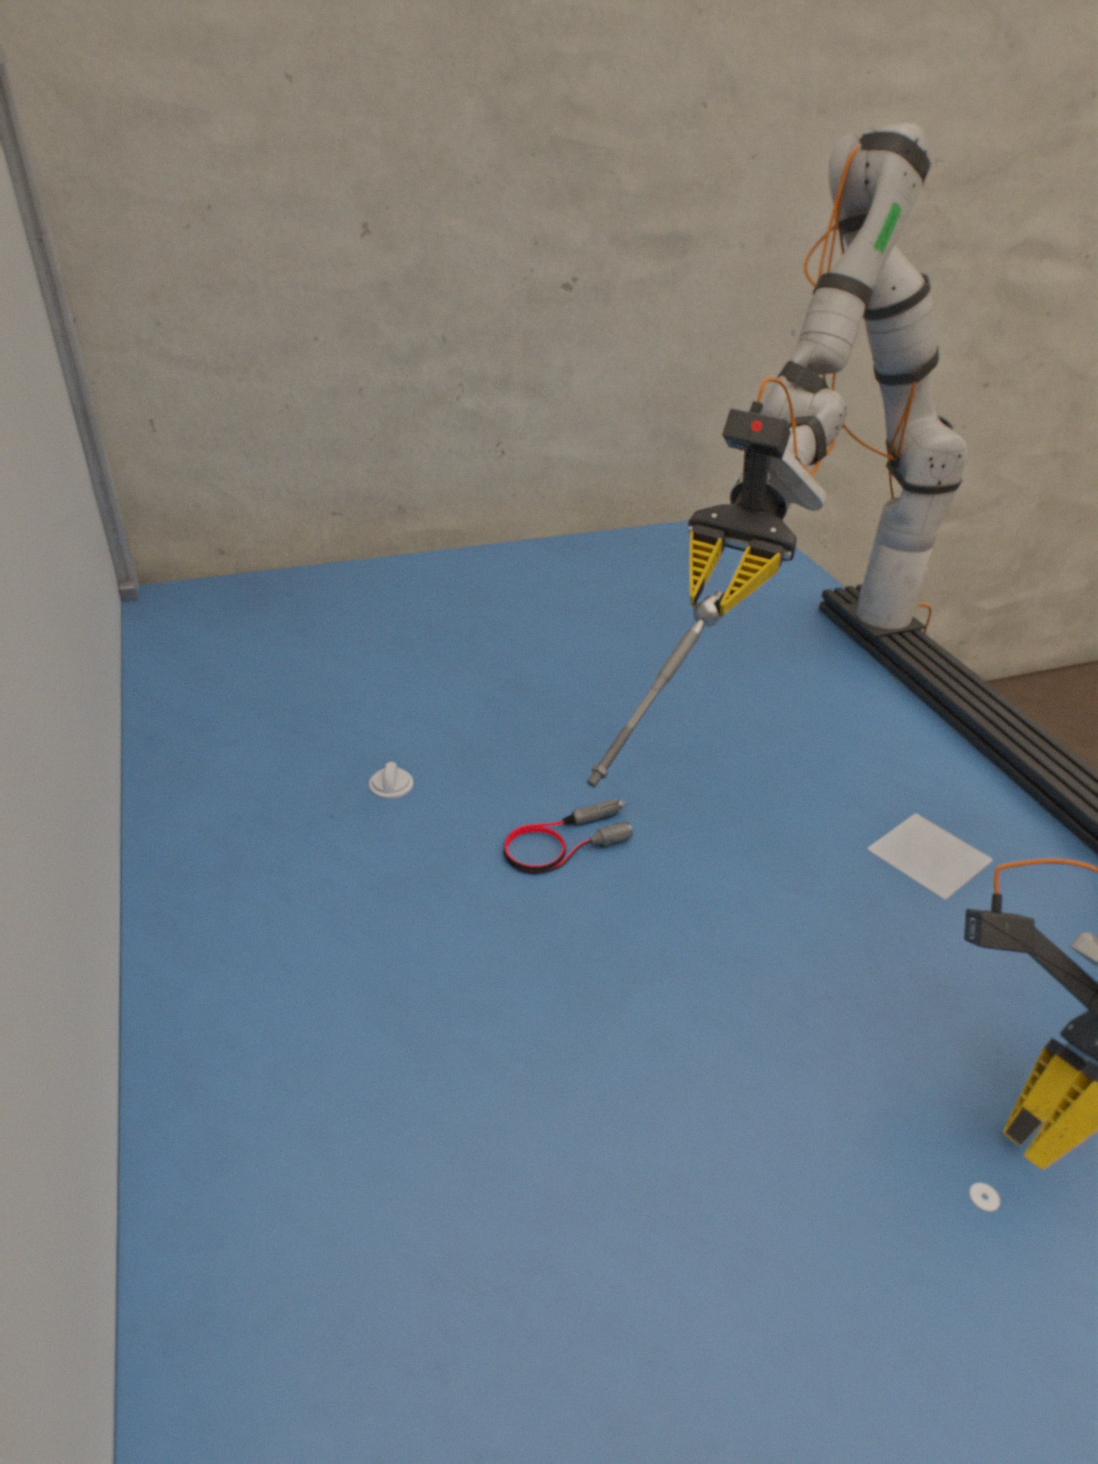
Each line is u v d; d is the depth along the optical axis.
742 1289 0.830
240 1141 0.921
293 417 1.808
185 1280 0.822
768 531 1.165
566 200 1.747
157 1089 0.962
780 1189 0.901
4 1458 0.517
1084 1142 0.951
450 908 1.165
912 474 1.483
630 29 1.628
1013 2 1.808
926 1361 0.792
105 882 1.085
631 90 1.680
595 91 1.663
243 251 1.628
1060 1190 0.911
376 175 1.627
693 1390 0.769
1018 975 1.114
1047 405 2.380
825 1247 0.861
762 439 1.072
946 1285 0.839
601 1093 0.974
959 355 2.212
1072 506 2.608
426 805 1.314
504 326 1.839
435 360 1.833
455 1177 0.899
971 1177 0.918
